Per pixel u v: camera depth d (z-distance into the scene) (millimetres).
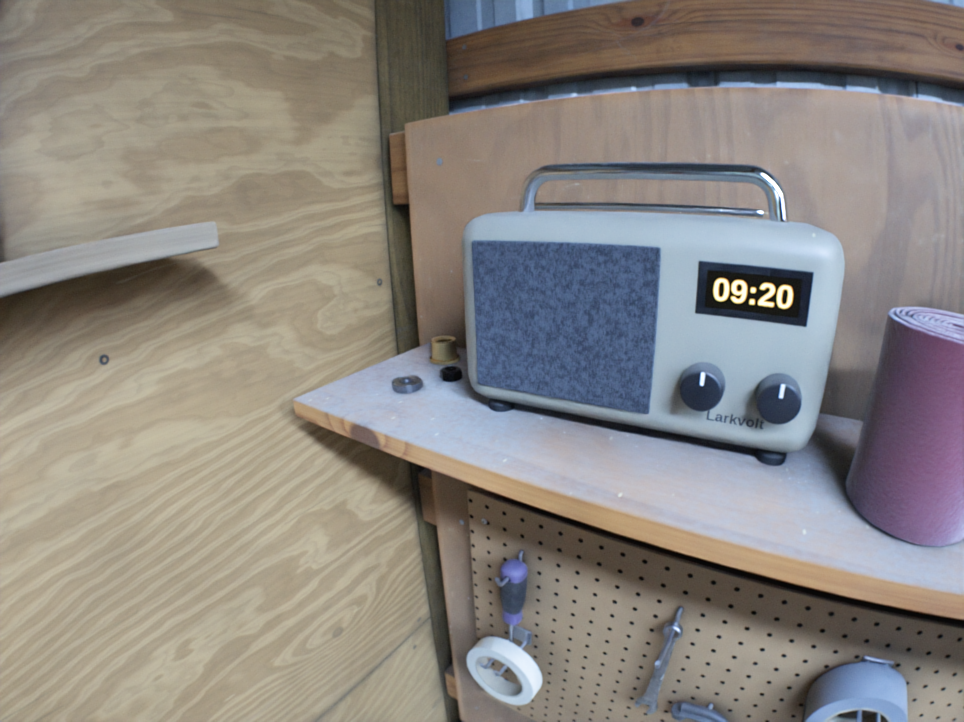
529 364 334
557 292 306
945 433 164
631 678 524
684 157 349
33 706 262
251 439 467
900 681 296
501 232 318
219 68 358
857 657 339
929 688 289
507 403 380
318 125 464
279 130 428
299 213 471
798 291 228
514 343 335
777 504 239
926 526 176
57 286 288
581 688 585
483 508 580
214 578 443
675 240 259
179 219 366
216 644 447
